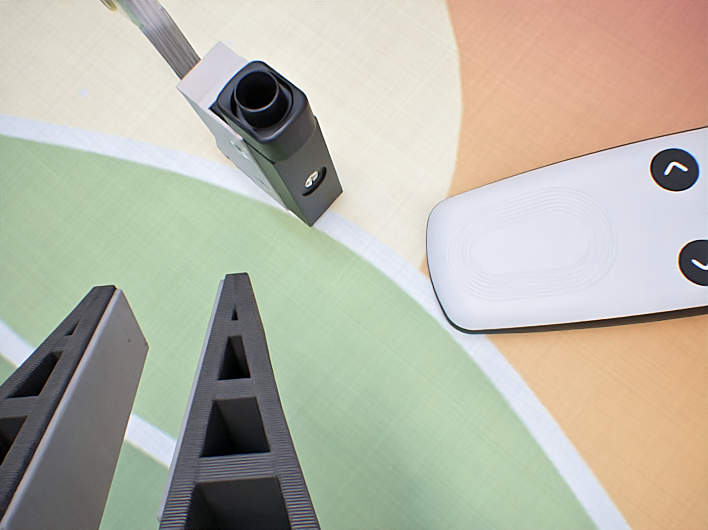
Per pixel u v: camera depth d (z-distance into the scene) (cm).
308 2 21.5
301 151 15.1
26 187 21.0
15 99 21.9
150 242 20.1
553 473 17.3
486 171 19.5
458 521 17.3
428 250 17.9
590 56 20.0
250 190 20.2
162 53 15.6
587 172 17.1
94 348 9.0
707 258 16.2
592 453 17.3
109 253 20.2
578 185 17.1
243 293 9.5
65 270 20.2
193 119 21.0
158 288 19.7
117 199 20.6
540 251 16.9
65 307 19.9
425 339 18.5
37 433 7.6
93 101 21.5
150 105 21.3
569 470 17.2
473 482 17.4
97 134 21.2
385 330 18.7
